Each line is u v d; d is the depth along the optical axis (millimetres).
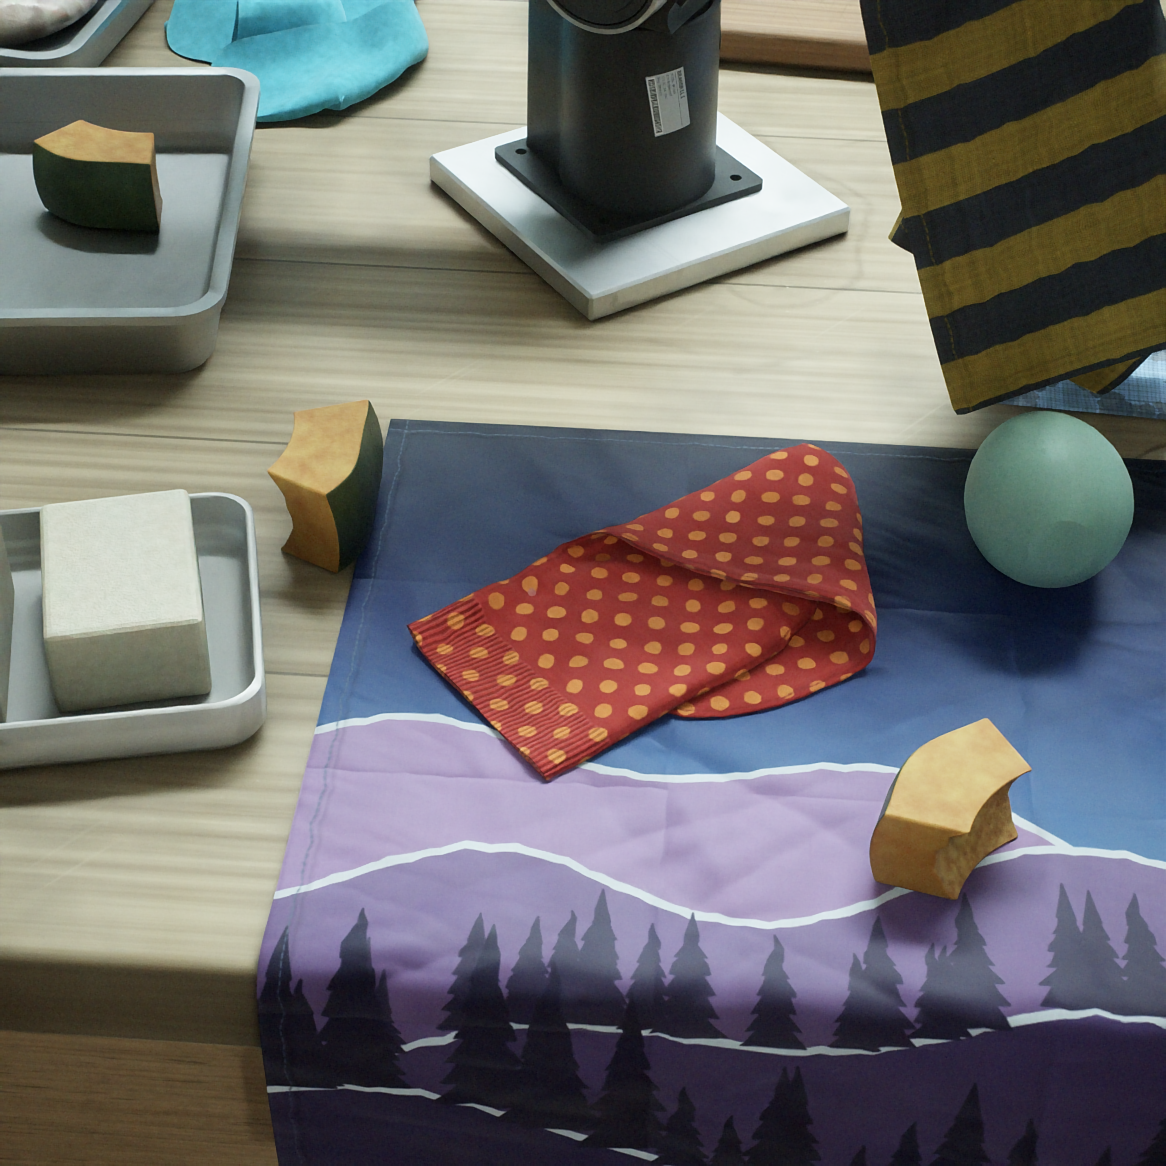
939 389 893
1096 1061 653
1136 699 755
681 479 845
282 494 837
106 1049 763
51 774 724
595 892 686
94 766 727
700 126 947
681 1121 684
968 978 658
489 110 1065
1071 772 728
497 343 915
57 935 672
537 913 678
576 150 956
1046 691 757
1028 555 763
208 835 704
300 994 663
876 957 665
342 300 938
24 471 846
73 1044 763
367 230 981
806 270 960
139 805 714
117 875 691
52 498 834
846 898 685
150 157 952
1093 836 706
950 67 758
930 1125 677
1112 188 784
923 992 655
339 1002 663
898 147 771
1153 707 752
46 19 1093
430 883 688
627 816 710
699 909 681
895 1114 675
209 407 879
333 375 896
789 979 658
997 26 752
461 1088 680
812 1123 680
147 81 1014
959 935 673
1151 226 792
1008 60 759
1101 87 767
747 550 797
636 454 856
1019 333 810
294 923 673
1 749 713
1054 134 773
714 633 770
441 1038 666
